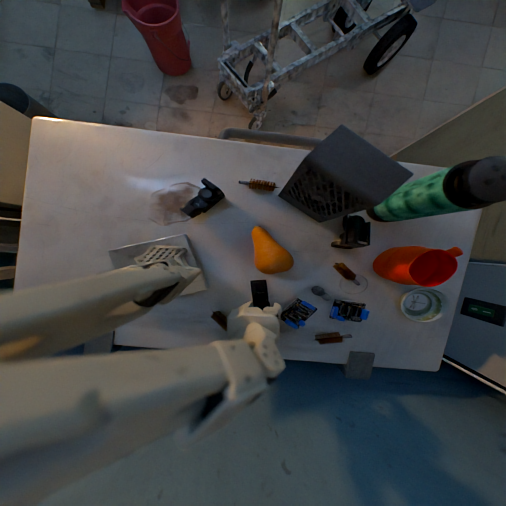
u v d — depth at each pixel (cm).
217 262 28.2
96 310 7.9
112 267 27.8
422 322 27.4
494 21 108.8
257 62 106.5
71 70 104.0
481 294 33.5
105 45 103.6
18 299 5.9
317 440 23.2
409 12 84.2
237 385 7.2
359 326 29.6
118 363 5.6
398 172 15.5
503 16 108.7
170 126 107.7
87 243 27.4
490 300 32.2
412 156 93.7
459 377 39.7
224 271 28.3
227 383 8.0
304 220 28.1
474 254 61.3
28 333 5.7
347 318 27.6
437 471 21.1
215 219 27.7
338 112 109.8
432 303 28.6
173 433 22.2
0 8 100.8
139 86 105.6
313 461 20.8
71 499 15.9
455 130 75.0
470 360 33.3
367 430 25.2
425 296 28.6
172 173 27.1
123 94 105.7
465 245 29.1
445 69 109.8
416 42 108.3
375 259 28.4
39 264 27.4
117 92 105.5
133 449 6.1
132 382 5.2
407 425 26.6
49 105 104.9
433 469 21.3
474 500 18.8
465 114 72.4
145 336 28.7
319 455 21.5
